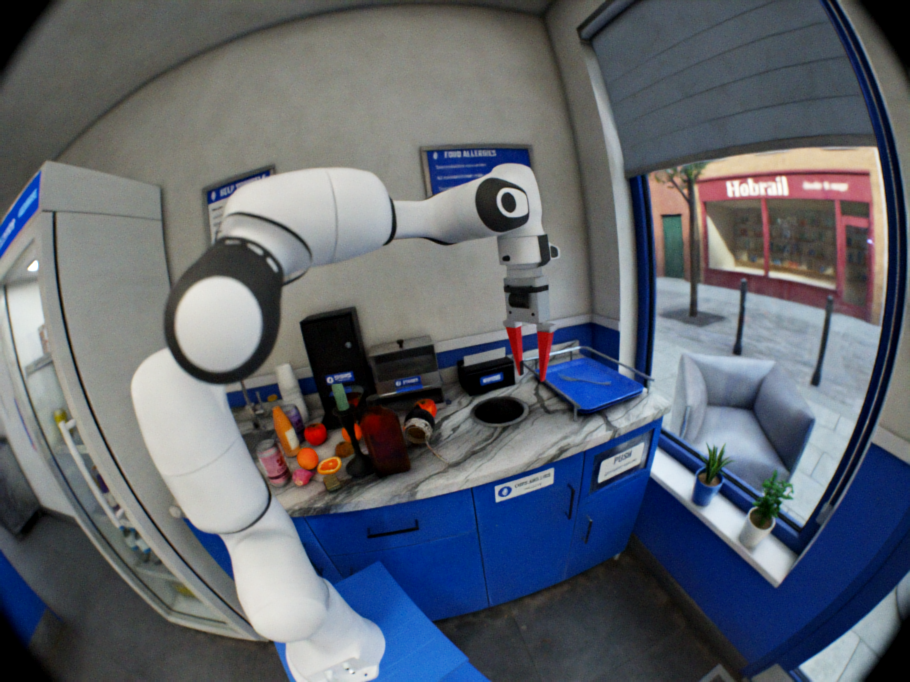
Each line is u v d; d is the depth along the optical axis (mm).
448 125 953
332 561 680
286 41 687
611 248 1055
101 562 673
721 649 396
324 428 858
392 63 831
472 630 872
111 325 509
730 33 253
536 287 501
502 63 908
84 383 375
